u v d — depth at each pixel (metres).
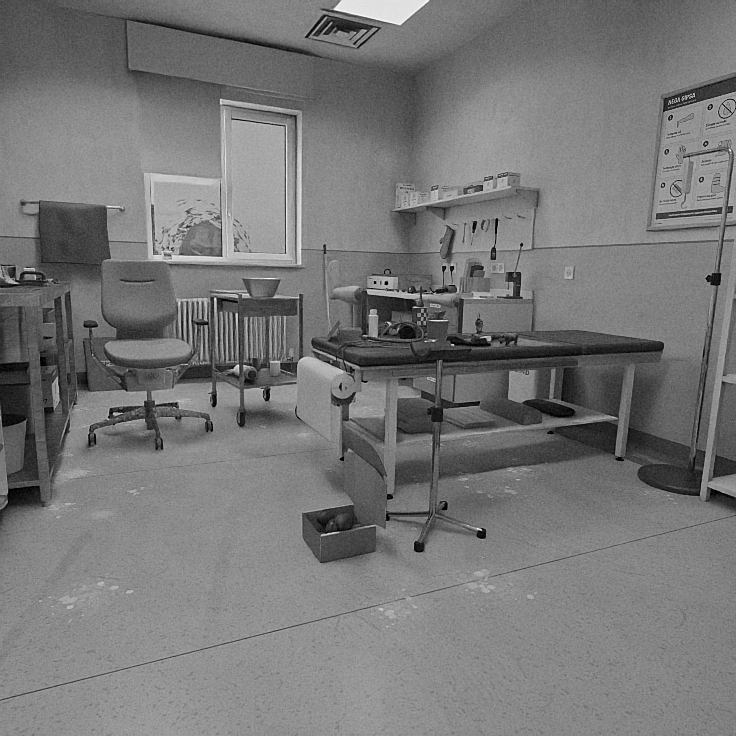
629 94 3.333
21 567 1.881
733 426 2.864
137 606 1.682
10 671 1.401
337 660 1.470
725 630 1.637
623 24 3.347
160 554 1.990
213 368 4.051
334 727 1.254
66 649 1.486
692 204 3.000
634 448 3.376
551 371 3.589
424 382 4.394
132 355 3.136
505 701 1.343
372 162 5.586
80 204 4.504
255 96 5.017
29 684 1.359
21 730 1.224
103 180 4.628
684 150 3.026
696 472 2.891
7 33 4.202
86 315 4.743
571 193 3.793
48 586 1.774
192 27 4.624
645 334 3.315
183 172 4.855
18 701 1.305
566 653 1.520
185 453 3.079
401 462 3.021
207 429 3.460
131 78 4.589
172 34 4.573
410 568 1.938
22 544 2.036
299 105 5.192
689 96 2.985
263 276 5.319
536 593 1.804
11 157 4.340
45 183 4.462
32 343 2.231
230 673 1.413
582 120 3.673
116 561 1.935
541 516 2.385
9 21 4.195
